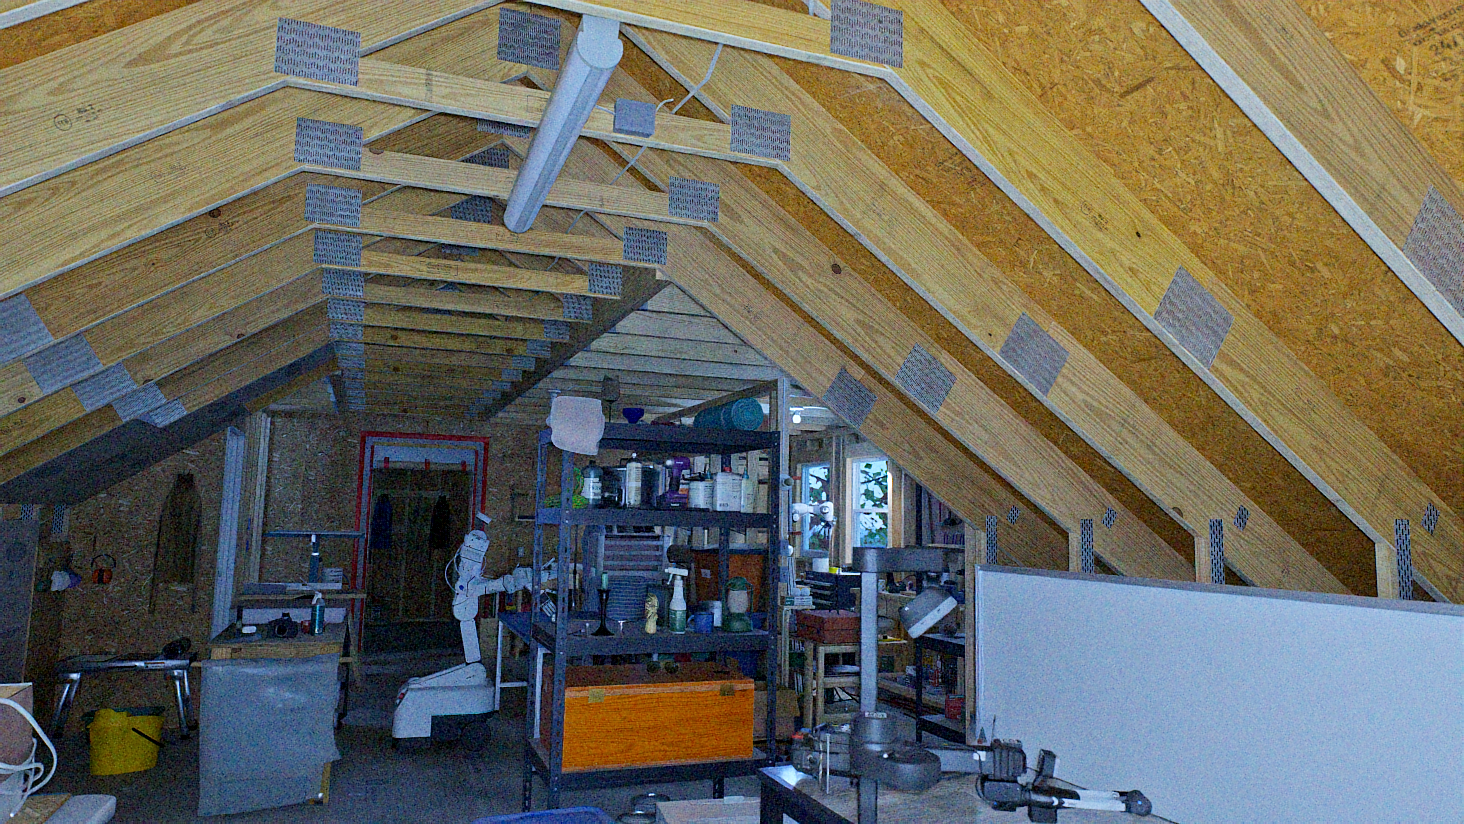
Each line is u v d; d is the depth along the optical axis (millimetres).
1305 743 1968
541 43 3091
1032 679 2752
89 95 2072
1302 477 2940
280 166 2766
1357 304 2235
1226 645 2158
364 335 5679
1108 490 3754
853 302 3425
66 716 5876
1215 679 2179
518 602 9507
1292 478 2975
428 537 12823
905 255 2804
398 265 4032
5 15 1509
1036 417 3587
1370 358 2356
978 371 3543
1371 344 2316
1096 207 2295
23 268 2510
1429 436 2470
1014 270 2888
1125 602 2444
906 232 2813
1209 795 2175
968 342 3406
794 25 2036
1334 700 1917
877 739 1782
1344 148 1728
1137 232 2336
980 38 2208
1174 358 2804
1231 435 2967
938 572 2006
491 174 2990
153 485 6289
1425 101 1740
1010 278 2935
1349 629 1898
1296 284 2291
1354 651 1885
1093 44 2045
